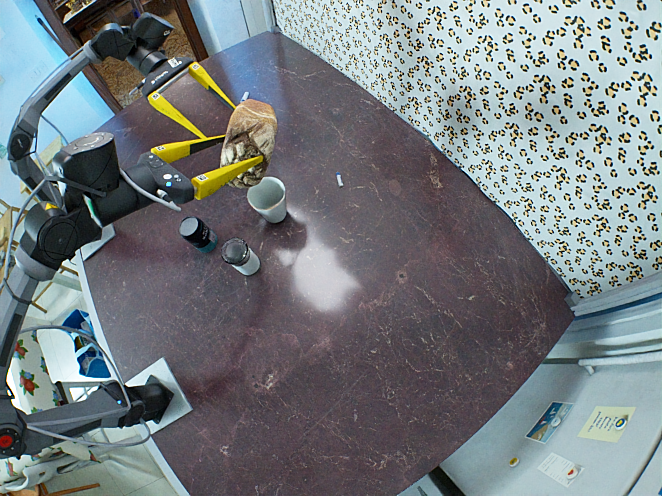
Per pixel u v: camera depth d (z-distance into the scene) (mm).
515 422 699
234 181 506
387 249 639
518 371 523
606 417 394
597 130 332
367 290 607
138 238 672
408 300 595
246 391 535
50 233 200
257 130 420
